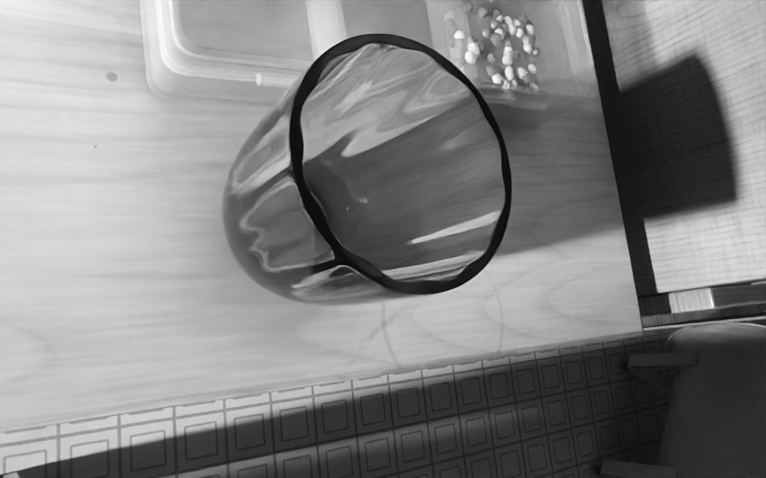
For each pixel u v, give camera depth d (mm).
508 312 340
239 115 278
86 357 224
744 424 1188
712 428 1214
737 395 1226
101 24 253
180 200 255
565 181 391
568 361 1407
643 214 440
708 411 1241
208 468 938
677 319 1667
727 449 1174
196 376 243
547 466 1304
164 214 250
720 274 394
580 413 1391
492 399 1264
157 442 908
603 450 1405
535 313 351
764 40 374
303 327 272
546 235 370
